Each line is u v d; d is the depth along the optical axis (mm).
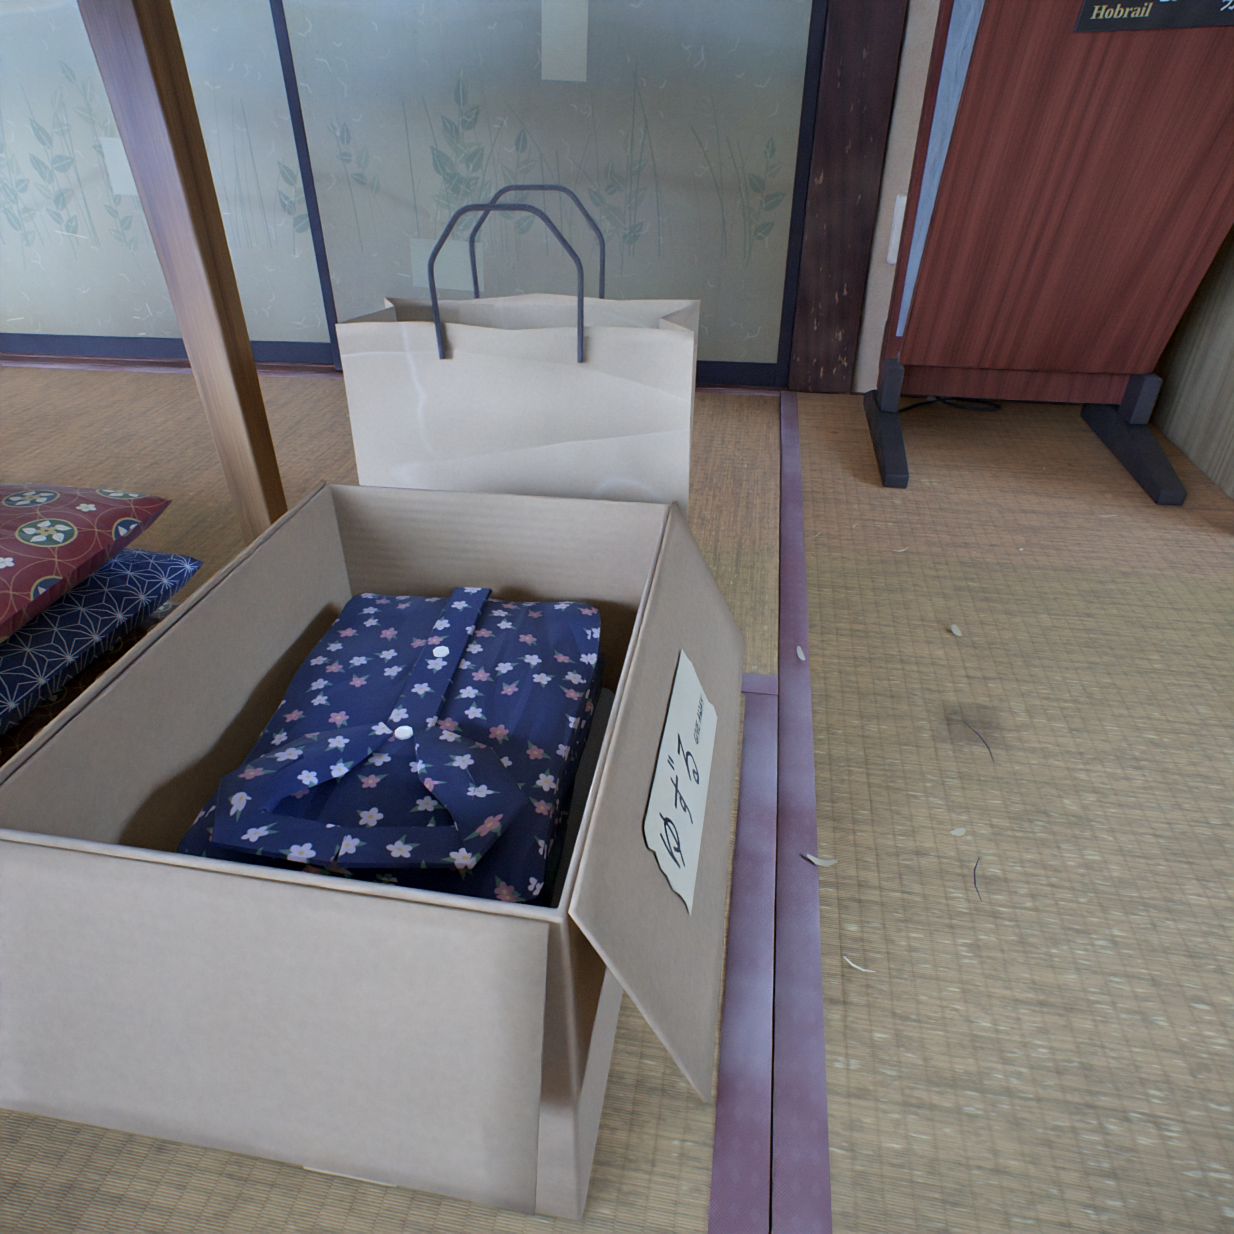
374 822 400
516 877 381
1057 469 1177
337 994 305
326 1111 317
